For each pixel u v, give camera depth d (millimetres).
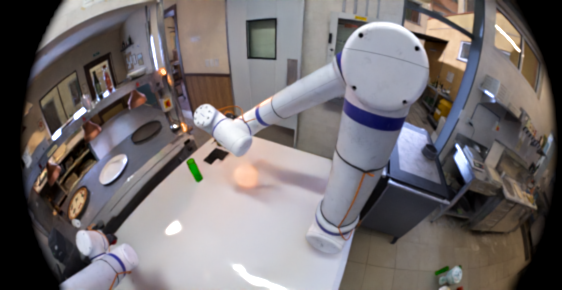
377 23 152
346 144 306
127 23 2133
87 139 505
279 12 1287
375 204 1115
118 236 548
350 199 368
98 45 1911
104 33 1889
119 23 2017
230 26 1543
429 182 854
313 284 567
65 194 659
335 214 431
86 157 1366
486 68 677
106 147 2225
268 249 705
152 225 695
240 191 980
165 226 714
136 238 593
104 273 126
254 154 1257
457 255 914
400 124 240
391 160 1033
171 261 564
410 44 141
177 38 1998
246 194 965
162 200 849
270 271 616
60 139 244
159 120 1319
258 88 1938
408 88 173
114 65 2894
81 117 397
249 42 1641
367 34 165
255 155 1249
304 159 1231
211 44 1901
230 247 694
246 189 995
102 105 542
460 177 1490
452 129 1282
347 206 388
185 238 688
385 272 1048
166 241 644
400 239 1294
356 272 1098
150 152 946
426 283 822
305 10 1289
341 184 360
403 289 860
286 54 1551
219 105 2553
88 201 484
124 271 222
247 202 920
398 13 952
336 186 379
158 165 981
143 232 640
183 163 1135
